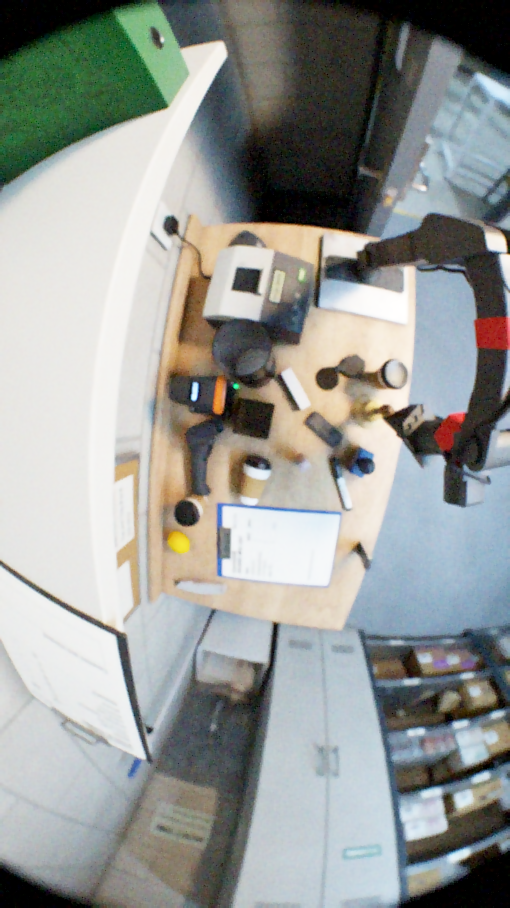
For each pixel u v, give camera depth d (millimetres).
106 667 153
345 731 817
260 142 746
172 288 551
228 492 668
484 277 148
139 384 524
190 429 589
